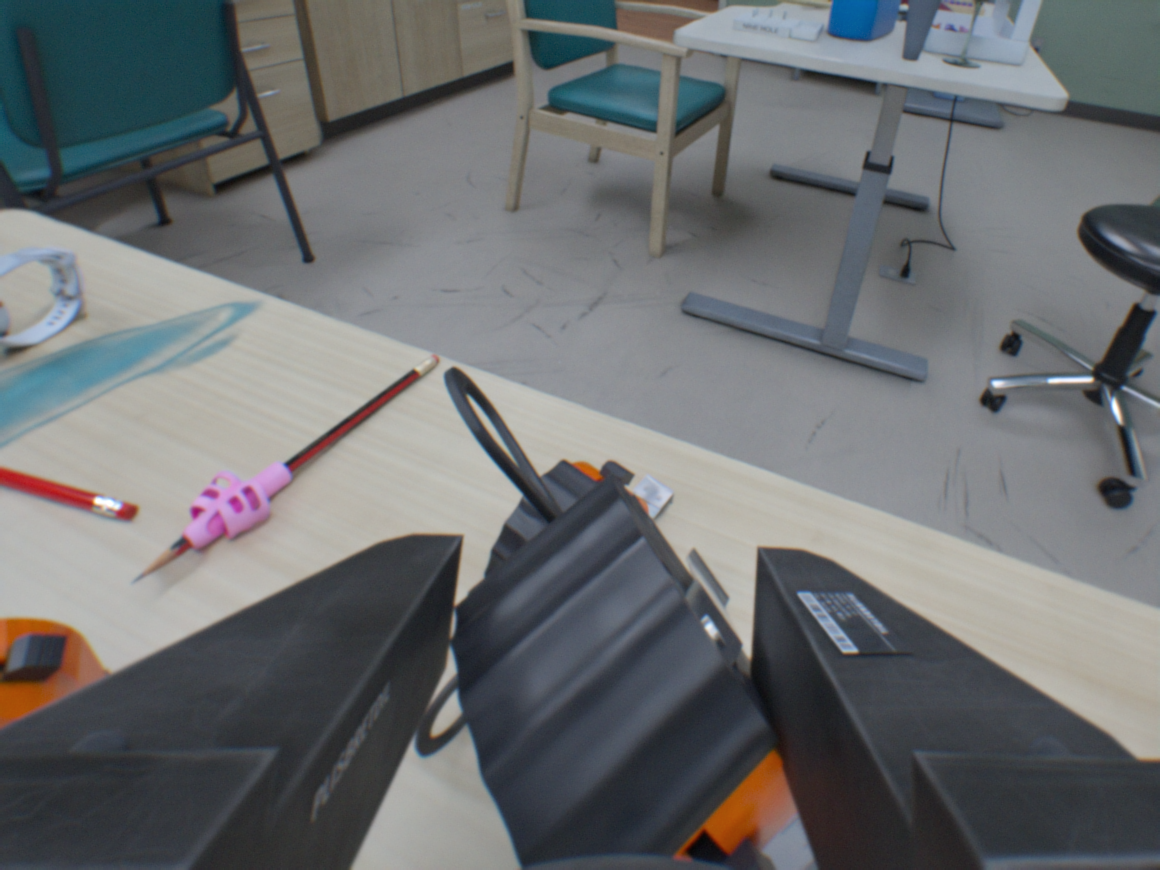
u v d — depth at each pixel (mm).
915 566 332
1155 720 277
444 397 408
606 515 122
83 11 1124
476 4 3143
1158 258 1185
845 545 339
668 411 1396
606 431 395
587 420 401
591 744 96
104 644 265
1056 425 1471
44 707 69
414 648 97
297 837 62
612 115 1879
